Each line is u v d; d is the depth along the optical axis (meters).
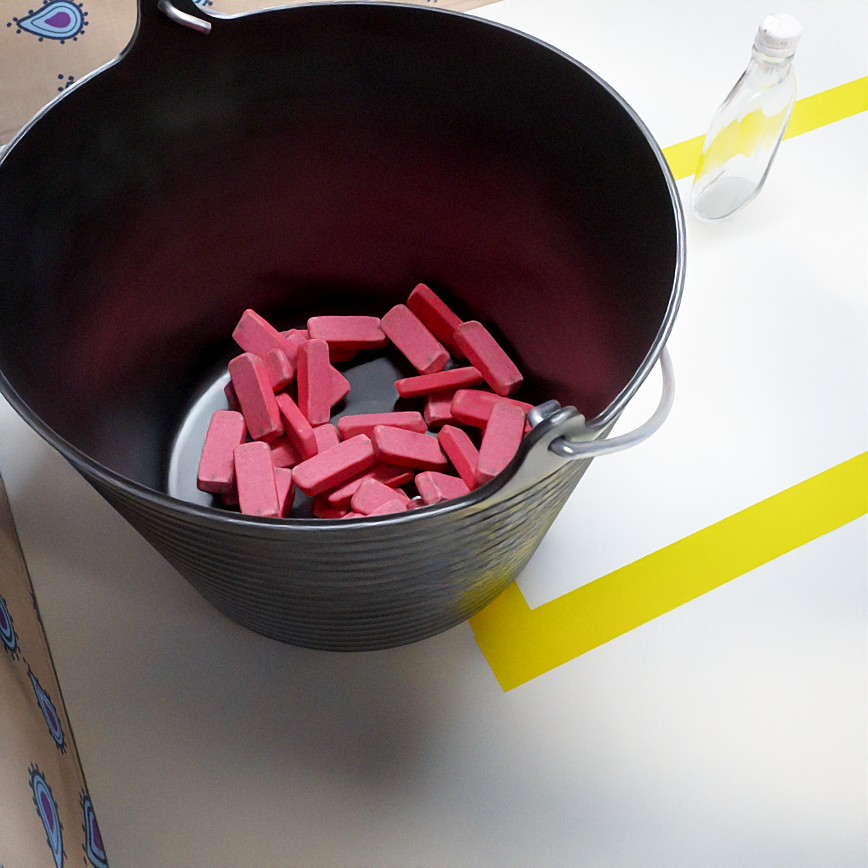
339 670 0.567
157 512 0.384
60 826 0.447
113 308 0.573
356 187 0.631
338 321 0.673
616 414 0.396
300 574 0.421
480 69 0.554
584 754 0.540
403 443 0.608
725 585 0.597
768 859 0.511
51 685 0.545
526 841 0.515
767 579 0.599
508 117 0.561
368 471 0.610
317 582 0.431
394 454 0.597
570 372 0.592
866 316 0.716
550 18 0.919
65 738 0.528
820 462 0.646
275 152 0.606
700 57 0.886
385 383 0.676
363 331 0.675
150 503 0.370
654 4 0.932
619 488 0.635
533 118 0.551
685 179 0.797
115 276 0.570
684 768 0.536
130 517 0.437
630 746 0.543
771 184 0.794
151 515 0.397
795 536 0.615
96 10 0.770
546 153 0.555
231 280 0.651
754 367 0.690
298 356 0.630
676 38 0.902
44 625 0.582
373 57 0.570
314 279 0.680
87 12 0.768
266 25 0.552
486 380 0.647
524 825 0.520
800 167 0.805
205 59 0.553
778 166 0.806
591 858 0.511
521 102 0.551
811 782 0.532
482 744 0.543
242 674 0.565
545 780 0.533
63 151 0.515
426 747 0.542
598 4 0.932
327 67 0.575
